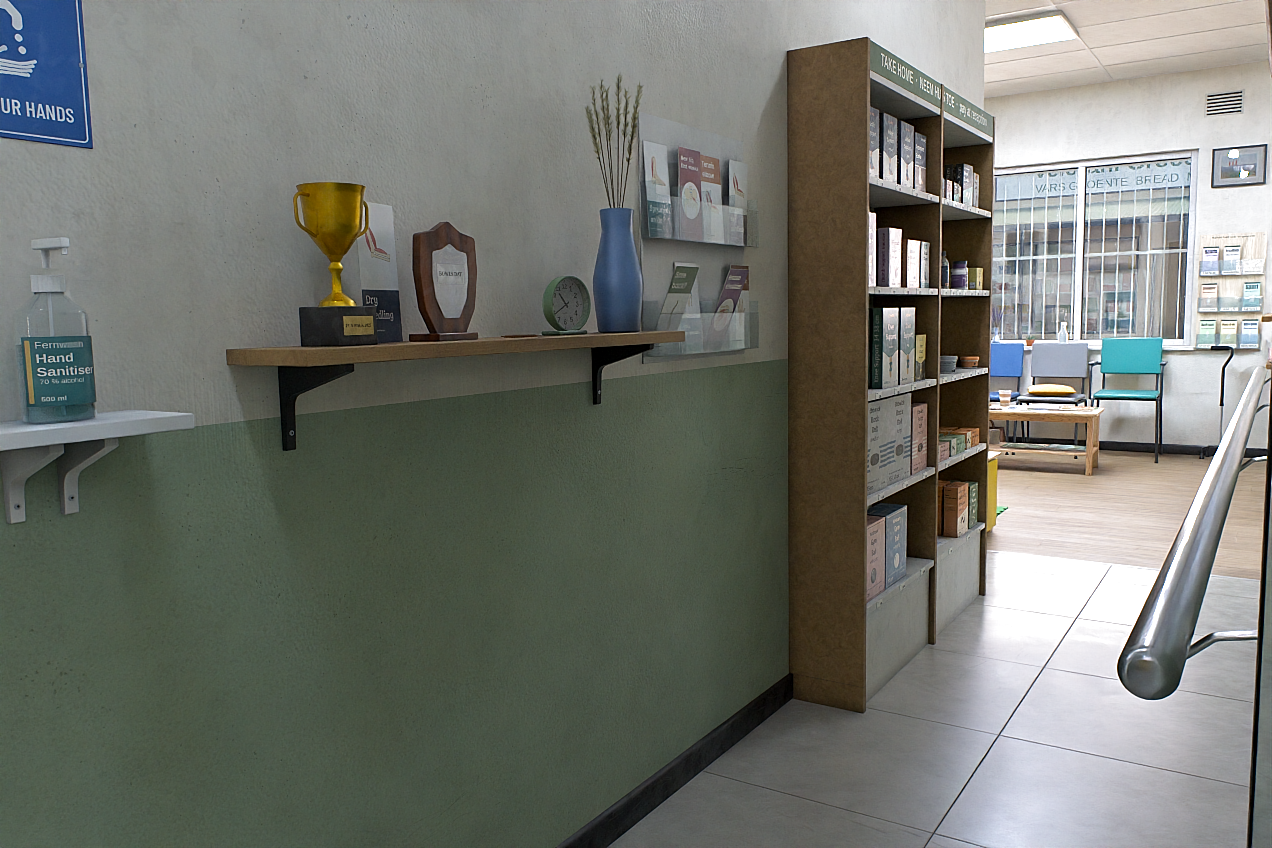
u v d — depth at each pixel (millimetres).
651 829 2233
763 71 2652
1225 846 2114
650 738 2318
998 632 3536
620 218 1920
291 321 1429
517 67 1817
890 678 3102
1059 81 7611
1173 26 6164
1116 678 3078
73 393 1088
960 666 3208
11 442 1001
